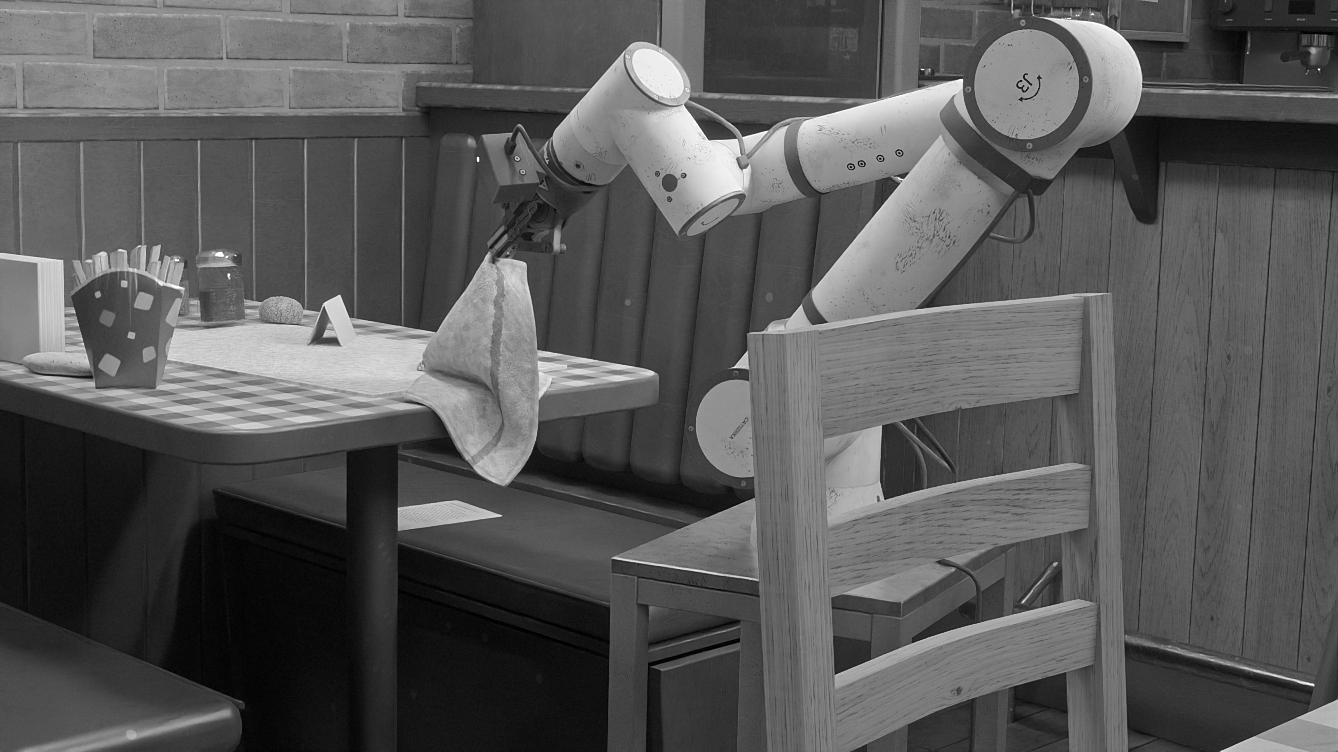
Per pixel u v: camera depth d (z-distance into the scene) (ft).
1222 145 10.791
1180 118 10.951
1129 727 11.528
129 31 9.740
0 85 9.304
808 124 6.738
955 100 5.963
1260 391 10.808
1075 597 5.370
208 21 10.044
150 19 9.813
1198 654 10.657
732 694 8.521
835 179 6.704
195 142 10.073
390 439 7.060
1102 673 5.335
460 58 11.205
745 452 6.336
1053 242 11.620
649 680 8.434
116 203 9.796
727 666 8.476
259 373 7.746
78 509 9.855
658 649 8.277
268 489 10.150
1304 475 10.662
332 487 10.233
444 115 10.996
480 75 11.158
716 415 6.370
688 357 9.710
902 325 4.776
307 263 10.638
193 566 10.364
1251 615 10.953
